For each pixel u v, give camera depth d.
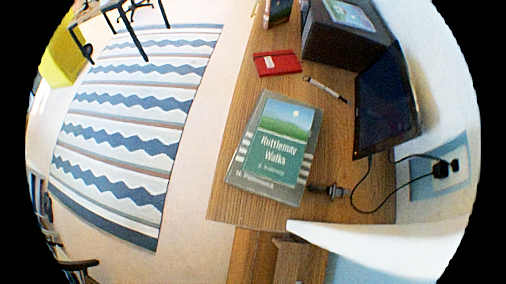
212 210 0.338
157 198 1.081
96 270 0.839
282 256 0.569
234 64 1.476
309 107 0.392
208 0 1.883
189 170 1.160
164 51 1.523
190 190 1.116
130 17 1.676
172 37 1.597
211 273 0.945
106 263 0.882
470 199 0.116
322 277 0.541
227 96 1.361
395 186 0.363
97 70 1.459
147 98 1.334
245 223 0.332
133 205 1.052
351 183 0.365
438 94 0.243
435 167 0.238
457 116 0.186
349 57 0.419
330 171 0.372
